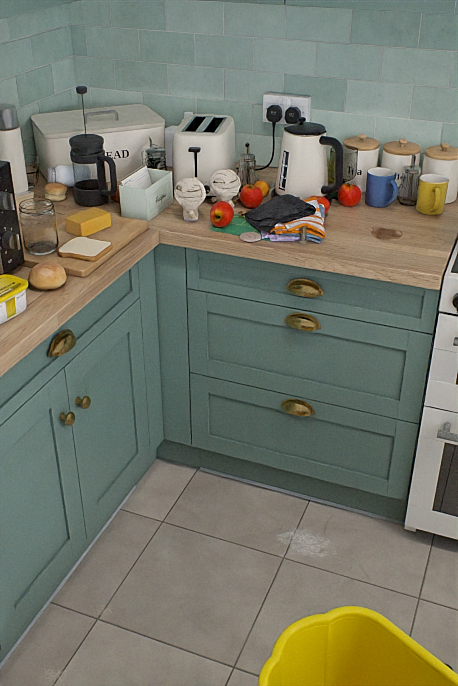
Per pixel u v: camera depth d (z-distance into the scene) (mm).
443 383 2004
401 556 2282
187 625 2070
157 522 2403
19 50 2347
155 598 2148
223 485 2550
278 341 2172
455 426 2053
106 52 2565
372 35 2223
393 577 2213
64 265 1845
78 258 1872
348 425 2211
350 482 2310
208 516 2426
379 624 1571
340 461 2296
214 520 2411
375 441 2211
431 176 2194
